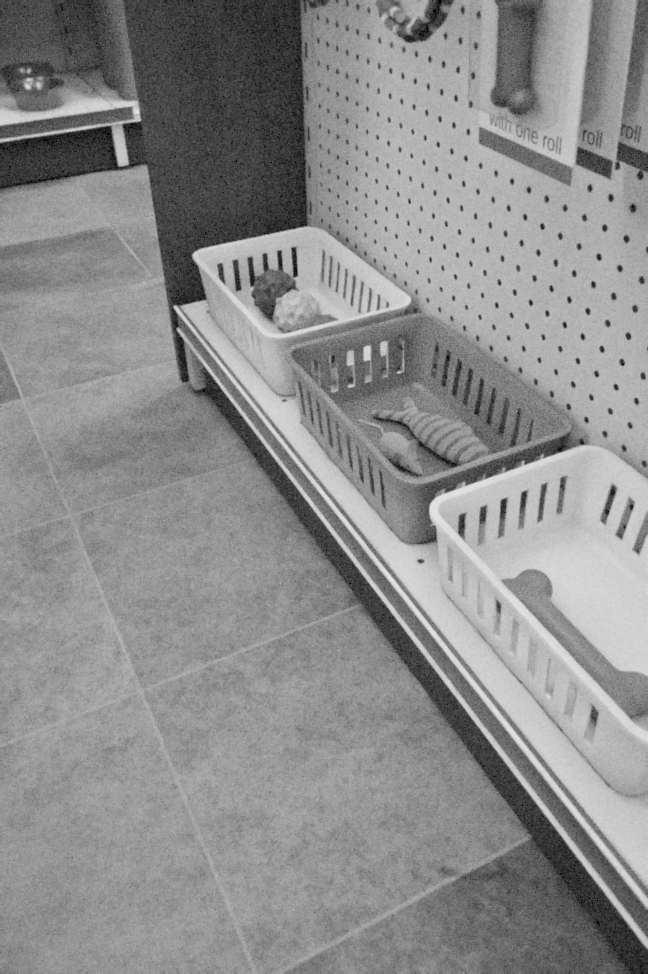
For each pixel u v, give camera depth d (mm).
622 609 719
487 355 903
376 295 1048
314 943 656
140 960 648
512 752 640
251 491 1091
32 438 1192
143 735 806
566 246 740
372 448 758
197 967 643
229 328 1074
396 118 925
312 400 871
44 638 902
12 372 1333
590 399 772
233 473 1121
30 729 813
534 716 639
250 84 1068
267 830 729
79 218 1834
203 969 642
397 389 992
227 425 1209
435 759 780
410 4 840
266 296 1101
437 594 739
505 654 665
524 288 811
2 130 1891
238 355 1068
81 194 1949
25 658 881
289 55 1070
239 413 1141
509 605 612
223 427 1205
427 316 952
